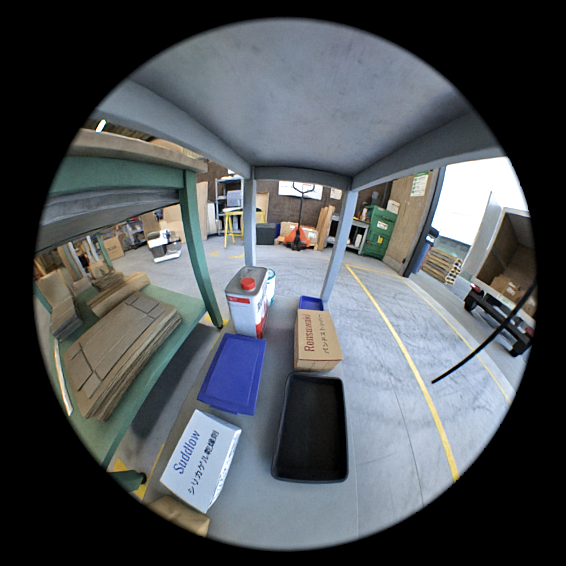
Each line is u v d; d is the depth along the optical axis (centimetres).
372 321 79.9
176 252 148.1
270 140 20.6
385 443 19.2
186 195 27.2
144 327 28.1
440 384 30.1
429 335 63.4
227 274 119.7
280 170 38.4
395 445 17.2
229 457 11.4
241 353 30.2
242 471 10.6
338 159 25.6
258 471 11.2
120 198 11.2
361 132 12.3
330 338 35.0
